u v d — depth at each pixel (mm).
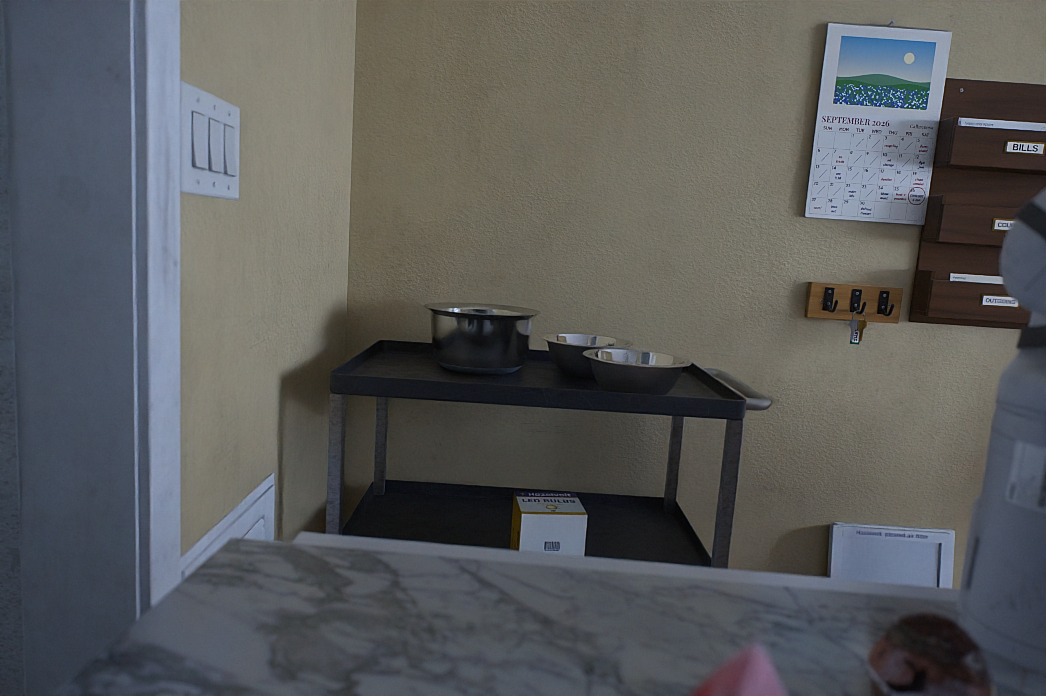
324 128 1417
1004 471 499
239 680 419
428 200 1663
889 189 1643
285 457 1307
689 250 1677
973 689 406
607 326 1703
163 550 828
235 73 976
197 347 915
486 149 1646
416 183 1657
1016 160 1570
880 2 1598
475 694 421
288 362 1288
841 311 1677
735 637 504
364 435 1743
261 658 442
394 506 1622
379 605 515
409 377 1387
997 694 456
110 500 787
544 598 541
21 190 740
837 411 1730
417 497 1688
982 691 408
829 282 1686
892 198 1645
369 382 1220
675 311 1697
